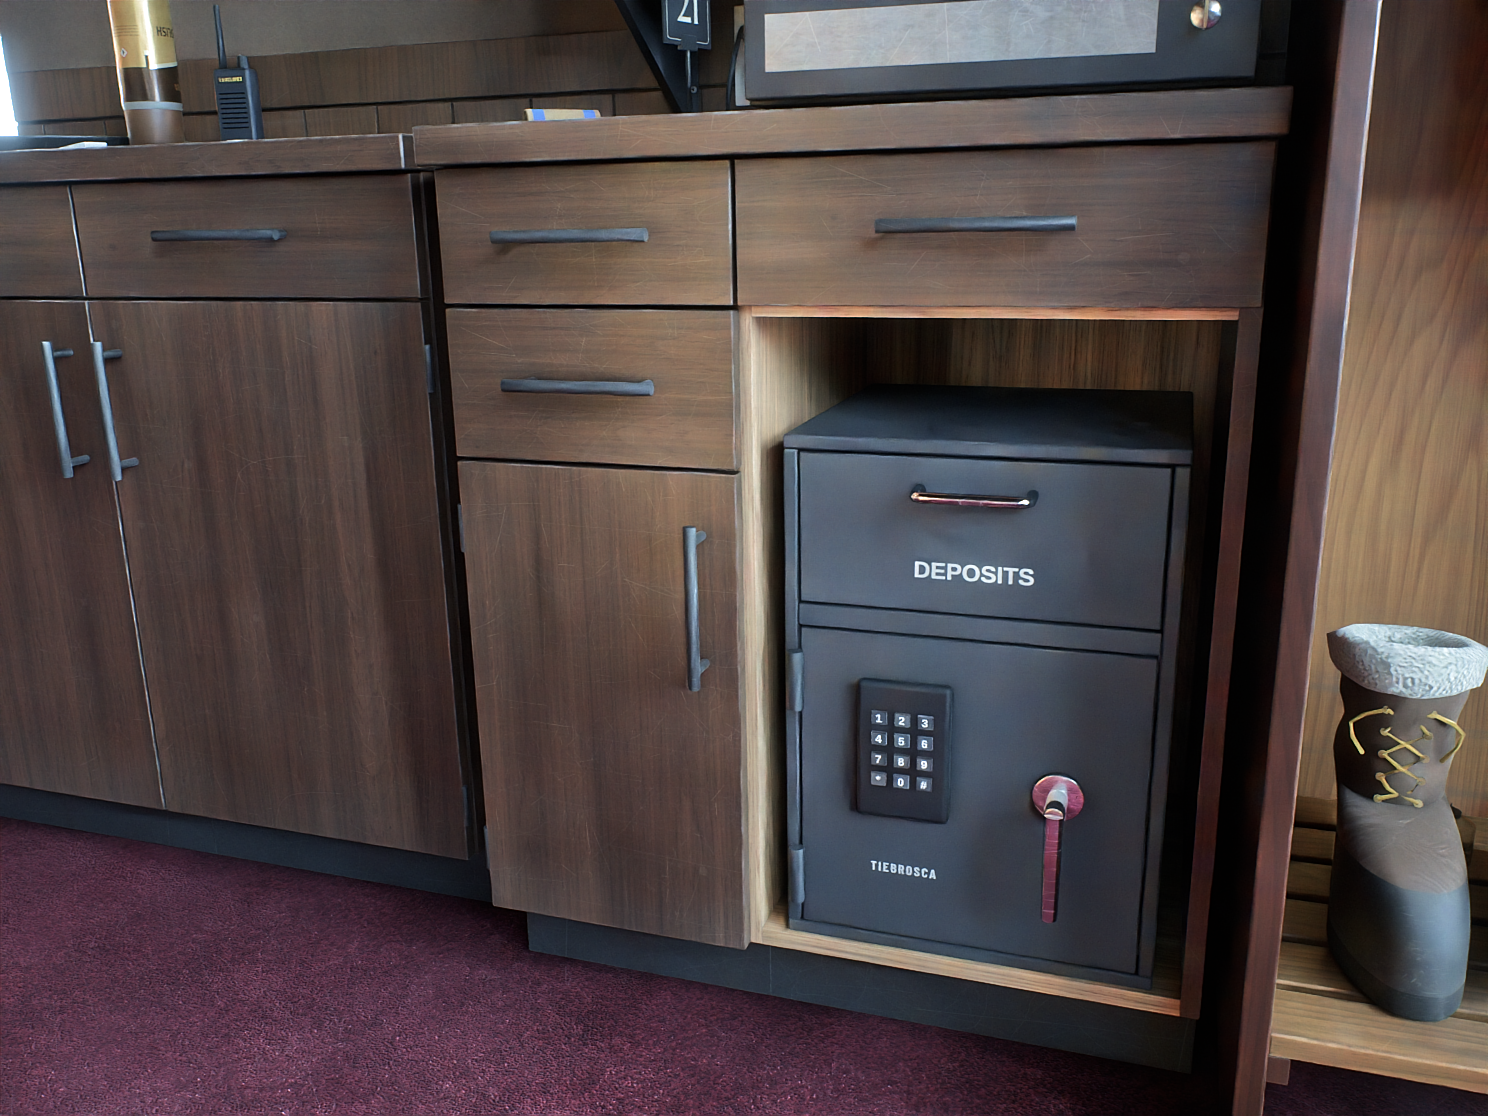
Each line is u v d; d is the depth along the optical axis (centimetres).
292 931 154.8
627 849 132.2
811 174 107.9
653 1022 136.0
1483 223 132.8
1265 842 100.1
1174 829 150.8
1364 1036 104.5
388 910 159.0
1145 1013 126.1
